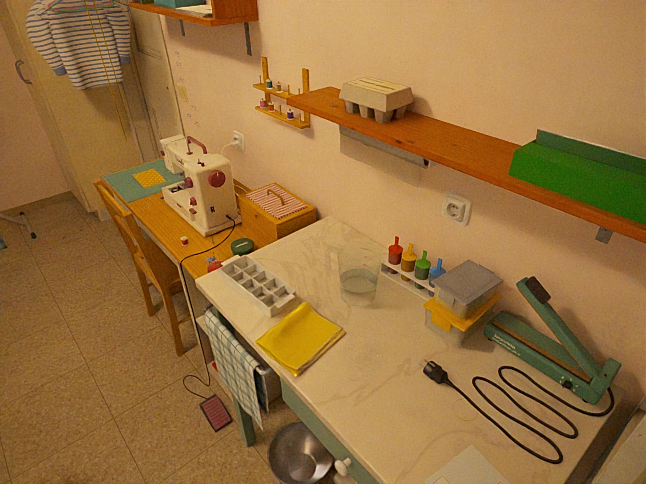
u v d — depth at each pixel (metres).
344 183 1.416
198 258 1.539
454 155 0.859
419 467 0.804
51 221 3.211
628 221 0.653
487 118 0.935
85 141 2.889
